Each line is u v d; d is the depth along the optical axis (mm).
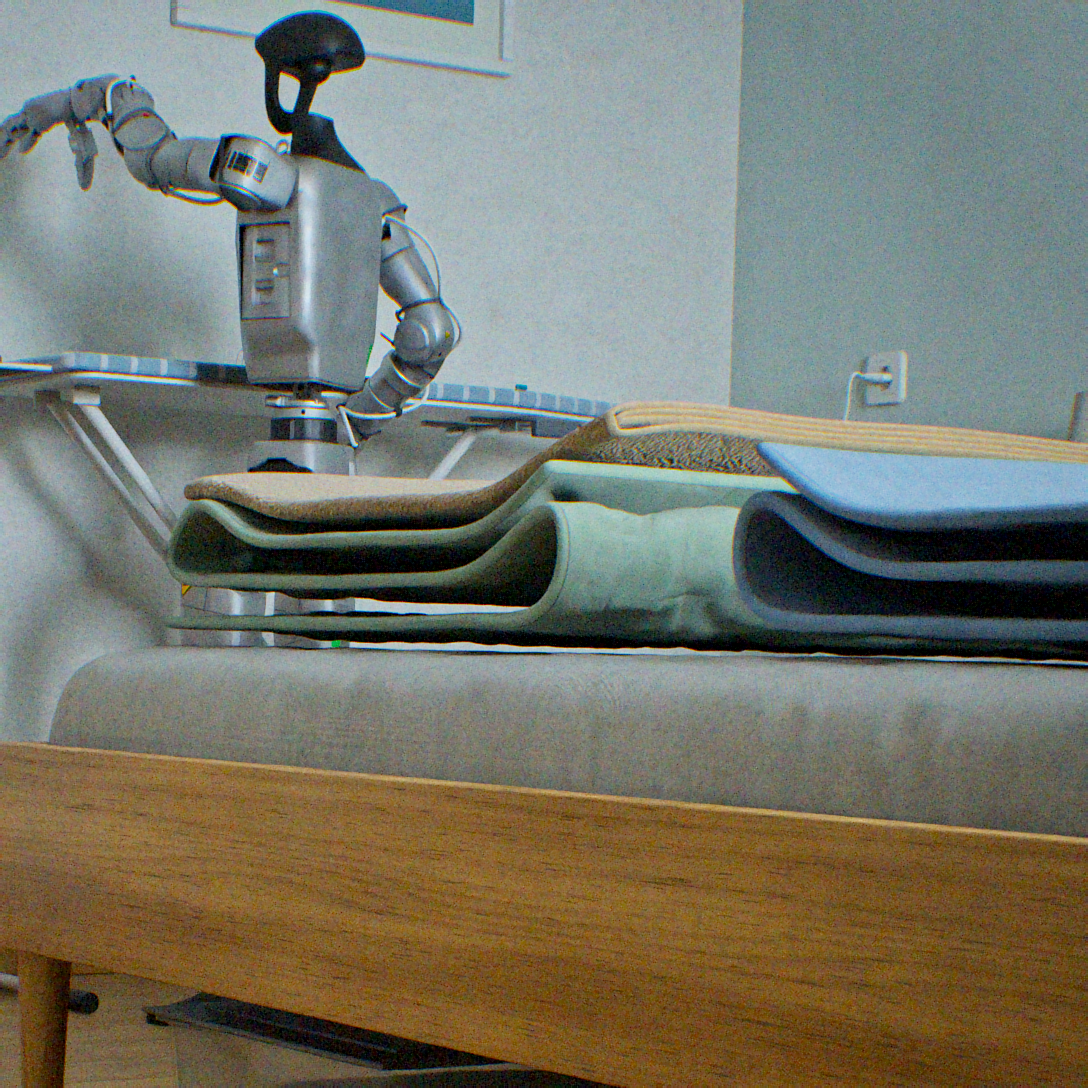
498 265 4666
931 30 4523
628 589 2176
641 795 1944
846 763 1772
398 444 4585
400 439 4586
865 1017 1702
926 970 1658
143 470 4343
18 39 4191
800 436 2242
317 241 3692
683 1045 1845
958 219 4476
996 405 4410
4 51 4180
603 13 4747
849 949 1713
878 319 4628
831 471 1951
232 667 2440
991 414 4419
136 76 4296
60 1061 2718
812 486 1907
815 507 1936
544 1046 1971
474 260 4641
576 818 1938
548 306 4724
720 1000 1813
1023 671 1717
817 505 1940
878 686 1778
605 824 1911
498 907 2015
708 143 4881
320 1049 2457
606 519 2163
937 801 1708
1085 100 4255
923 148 4539
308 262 3688
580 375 4768
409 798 2109
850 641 2355
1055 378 4308
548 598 2149
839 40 4701
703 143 4875
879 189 4624
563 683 2038
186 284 4363
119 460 4008
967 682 1724
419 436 4605
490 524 2216
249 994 2306
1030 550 1985
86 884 2543
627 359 4818
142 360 3853
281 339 3718
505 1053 2010
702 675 1931
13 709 4252
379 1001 2145
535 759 2040
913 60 4557
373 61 4516
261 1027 2588
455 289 4625
